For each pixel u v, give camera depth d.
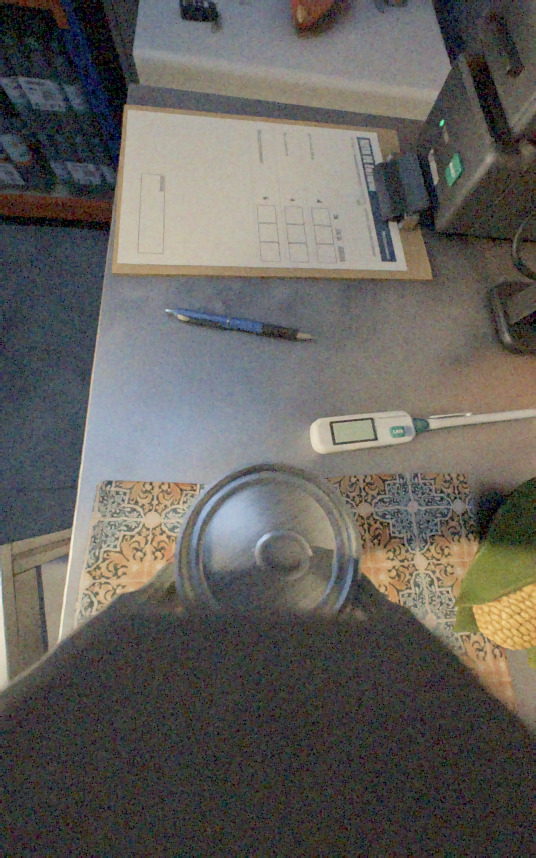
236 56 0.411
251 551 0.104
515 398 0.260
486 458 0.242
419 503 0.224
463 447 0.242
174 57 0.399
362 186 0.300
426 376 0.255
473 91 0.239
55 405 1.076
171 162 0.278
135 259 0.246
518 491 0.211
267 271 0.260
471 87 0.241
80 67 0.778
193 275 0.251
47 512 0.983
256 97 0.441
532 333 0.267
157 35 0.402
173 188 0.270
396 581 0.207
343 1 0.479
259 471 0.112
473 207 0.264
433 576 0.211
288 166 0.295
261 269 0.259
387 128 0.334
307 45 0.437
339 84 0.432
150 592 0.090
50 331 1.146
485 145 0.228
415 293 0.277
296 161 0.298
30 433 1.041
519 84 0.204
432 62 0.465
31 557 0.350
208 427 0.220
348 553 0.108
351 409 0.238
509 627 0.166
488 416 0.238
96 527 0.193
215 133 0.294
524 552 0.178
